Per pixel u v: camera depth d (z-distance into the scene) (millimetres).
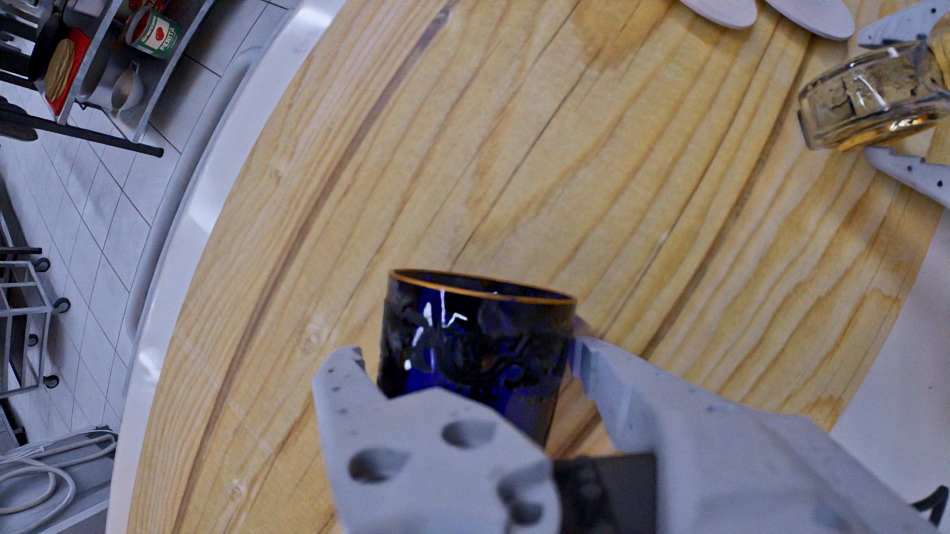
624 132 119
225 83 185
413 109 134
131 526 187
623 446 76
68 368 1568
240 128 155
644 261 118
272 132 147
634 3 116
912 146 91
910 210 93
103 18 782
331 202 141
